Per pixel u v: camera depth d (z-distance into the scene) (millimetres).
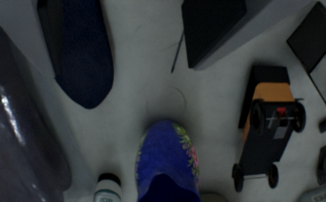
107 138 454
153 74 397
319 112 449
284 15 52
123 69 390
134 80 400
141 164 372
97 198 457
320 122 462
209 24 68
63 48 343
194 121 443
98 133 448
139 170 372
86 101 384
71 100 413
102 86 378
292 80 411
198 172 383
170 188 442
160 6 347
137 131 449
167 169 344
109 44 361
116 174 500
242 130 458
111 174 496
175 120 441
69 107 420
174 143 375
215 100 424
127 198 537
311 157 510
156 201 421
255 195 555
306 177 542
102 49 346
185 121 443
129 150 470
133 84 404
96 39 338
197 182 375
